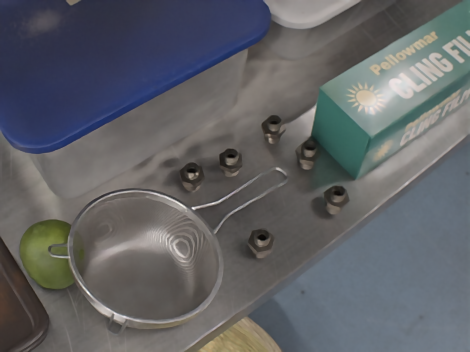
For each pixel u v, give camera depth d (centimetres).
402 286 87.7
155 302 66.8
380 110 68.3
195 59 66.6
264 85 83.5
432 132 76.2
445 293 86.1
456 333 82.4
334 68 84.0
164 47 68.3
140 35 69.7
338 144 73.2
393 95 69.3
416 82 70.1
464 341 81.5
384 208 73.0
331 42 86.9
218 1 71.7
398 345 82.7
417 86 69.7
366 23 88.5
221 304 66.6
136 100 64.2
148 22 70.8
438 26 75.0
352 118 68.1
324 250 69.2
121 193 67.8
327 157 75.9
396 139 72.0
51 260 64.5
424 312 84.9
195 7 71.5
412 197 96.0
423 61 71.8
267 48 87.4
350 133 69.8
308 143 73.7
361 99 69.5
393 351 82.4
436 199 95.2
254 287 67.3
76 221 64.0
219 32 68.8
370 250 91.7
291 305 88.3
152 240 71.0
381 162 74.6
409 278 88.3
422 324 84.0
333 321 86.1
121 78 66.3
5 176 79.5
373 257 91.0
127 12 72.2
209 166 77.0
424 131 76.0
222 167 74.2
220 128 80.2
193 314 59.5
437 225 92.6
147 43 68.9
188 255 69.3
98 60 68.2
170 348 64.4
